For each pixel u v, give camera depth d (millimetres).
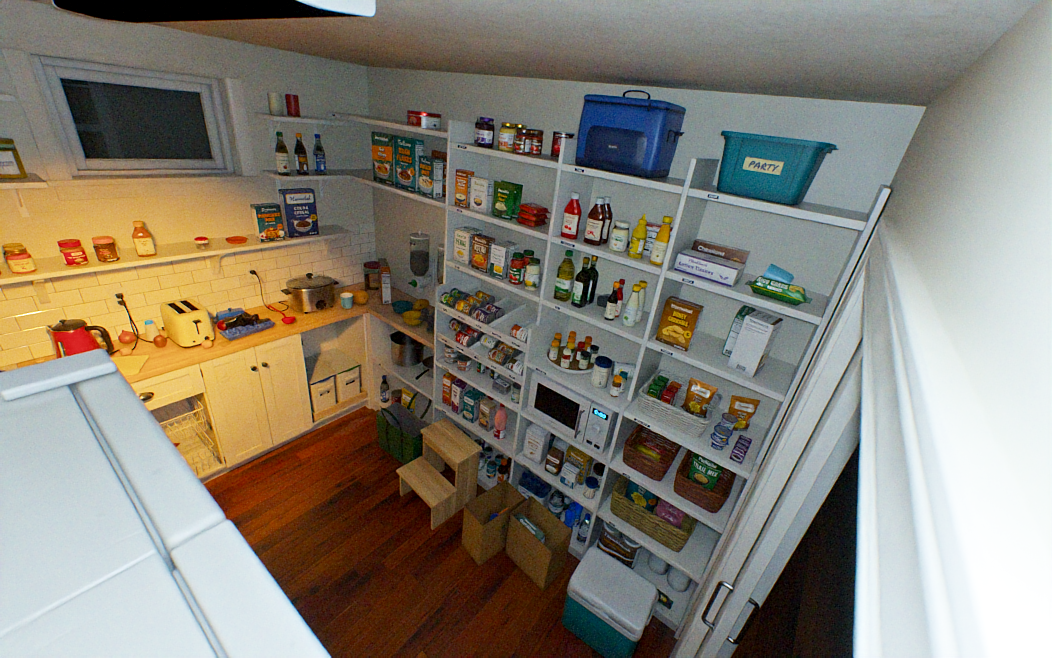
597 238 1860
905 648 149
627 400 1941
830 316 1373
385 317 2883
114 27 1890
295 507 2510
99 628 414
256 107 2418
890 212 1019
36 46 1731
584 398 2034
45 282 1991
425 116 2306
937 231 458
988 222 312
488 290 2738
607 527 2266
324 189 2892
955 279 330
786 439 1101
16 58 1703
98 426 656
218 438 2495
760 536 1182
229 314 2556
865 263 914
